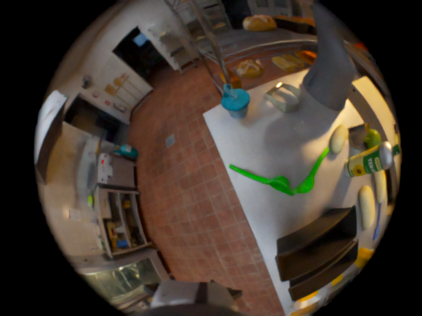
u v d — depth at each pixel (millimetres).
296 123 285
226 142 353
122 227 988
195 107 1714
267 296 467
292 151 271
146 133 2088
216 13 1112
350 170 150
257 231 244
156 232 1325
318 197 205
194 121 1621
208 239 1059
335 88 166
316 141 246
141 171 1806
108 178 1130
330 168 209
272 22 231
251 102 363
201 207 1209
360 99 157
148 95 2830
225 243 984
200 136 1495
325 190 201
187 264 1011
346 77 101
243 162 316
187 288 64
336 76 132
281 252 140
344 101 176
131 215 1402
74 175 695
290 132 286
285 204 240
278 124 307
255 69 558
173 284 68
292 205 232
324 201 193
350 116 190
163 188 1488
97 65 882
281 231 220
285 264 151
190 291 57
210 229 1092
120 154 1640
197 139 1499
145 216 1490
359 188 130
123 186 1386
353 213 85
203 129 1512
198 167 1371
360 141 140
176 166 1503
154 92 2695
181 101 1924
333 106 220
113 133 3115
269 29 281
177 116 1818
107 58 966
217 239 1028
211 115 408
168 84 2476
